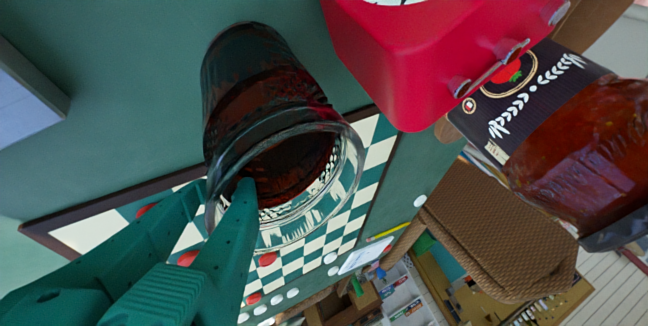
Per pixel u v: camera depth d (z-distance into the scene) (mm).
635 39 496
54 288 57
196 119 178
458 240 1038
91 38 123
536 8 98
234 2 141
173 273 60
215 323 63
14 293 65
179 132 179
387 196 460
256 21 153
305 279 580
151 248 93
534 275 906
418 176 463
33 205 166
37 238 179
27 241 182
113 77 138
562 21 188
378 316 3875
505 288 883
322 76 204
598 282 4476
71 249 199
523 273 911
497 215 1119
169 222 100
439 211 1148
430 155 422
